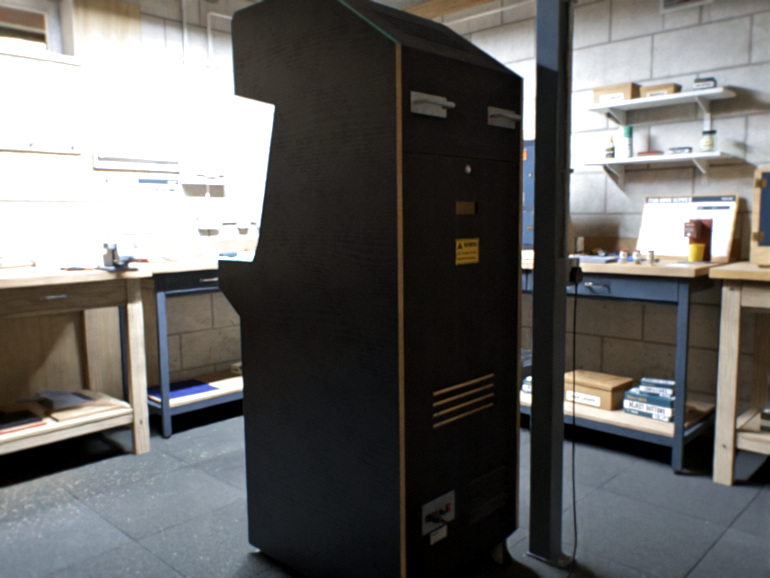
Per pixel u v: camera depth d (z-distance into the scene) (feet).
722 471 8.841
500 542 6.678
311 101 5.808
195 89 12.505
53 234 10.819
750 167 9.902
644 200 10.933
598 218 11.656
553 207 6.482
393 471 5.517
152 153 11.868
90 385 11.279
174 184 12.303
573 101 11.780
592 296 9.878
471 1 12.915
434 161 5.503
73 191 10.999
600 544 7.281
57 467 9.753
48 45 11.097
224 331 13.356
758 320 9.876
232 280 6.948
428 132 5.423
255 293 6.677
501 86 6.144
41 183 10.626
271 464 6.759
